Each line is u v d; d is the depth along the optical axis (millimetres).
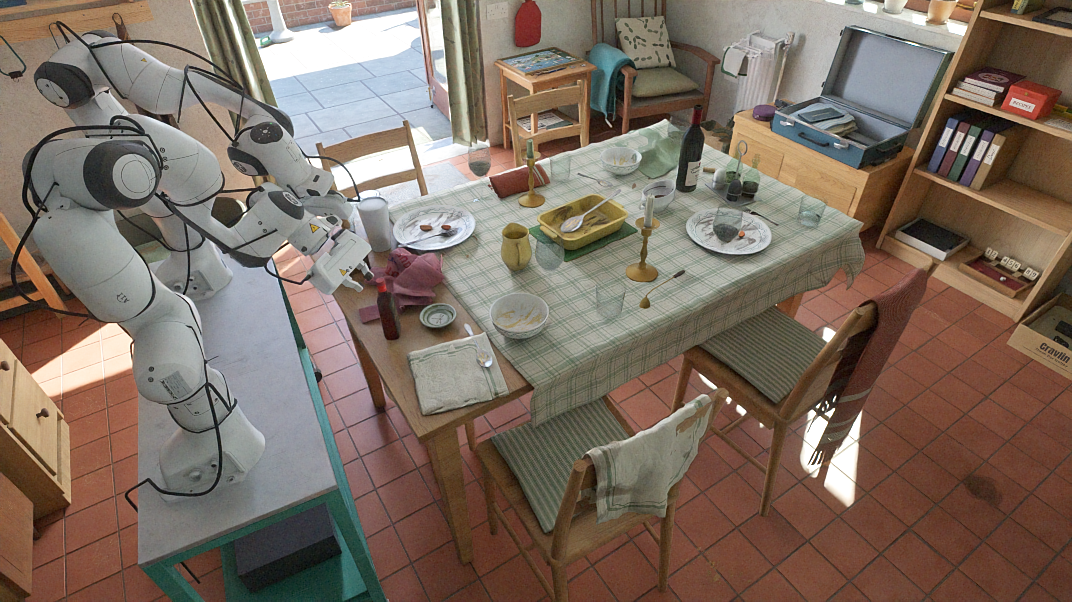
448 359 1448
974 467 2062
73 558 1850
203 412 1137
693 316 1597
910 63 2876
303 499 1213
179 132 1018
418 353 1469
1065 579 1754
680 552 1846
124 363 2515
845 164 2877
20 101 2585
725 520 1927
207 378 1062
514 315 1561
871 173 2797
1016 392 2322
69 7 2505
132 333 1053
